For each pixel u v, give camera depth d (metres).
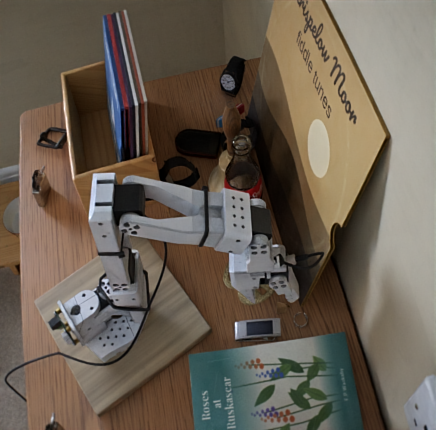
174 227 0.552
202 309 0.770
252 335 0.733
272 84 0.798
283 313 0.760
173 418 0.694
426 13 0.394
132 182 0.561
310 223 0.706
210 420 0.665
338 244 0.771
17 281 1.624
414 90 0.444
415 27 0.417
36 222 0.858
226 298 0.776
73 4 1.321
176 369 0.728
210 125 0.936
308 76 0.673
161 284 0.778
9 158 1.669
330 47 0.607
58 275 0.808
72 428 0.692
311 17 0.647
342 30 0.586
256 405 0.671
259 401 0.673
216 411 0.670
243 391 0.681
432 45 0.396
